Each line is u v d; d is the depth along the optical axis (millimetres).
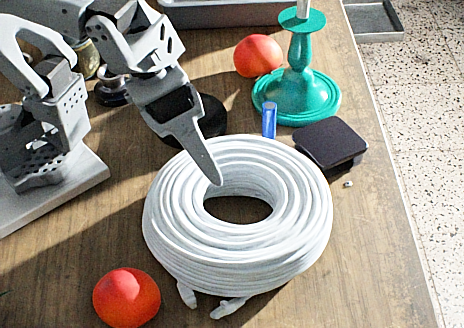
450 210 1747
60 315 592
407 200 1775
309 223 588
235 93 790
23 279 619
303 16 683
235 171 639
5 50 574
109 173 697
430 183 1813
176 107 545
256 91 780
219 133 728
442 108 2017
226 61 831
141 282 561
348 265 624
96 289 563
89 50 787
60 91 620
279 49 781
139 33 532
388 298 598
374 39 2227
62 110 620
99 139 743
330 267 623
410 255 629
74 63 627
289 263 571
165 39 547
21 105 668
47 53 622
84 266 628
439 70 2141
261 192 664
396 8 2383
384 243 640
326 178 692
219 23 866
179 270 588
